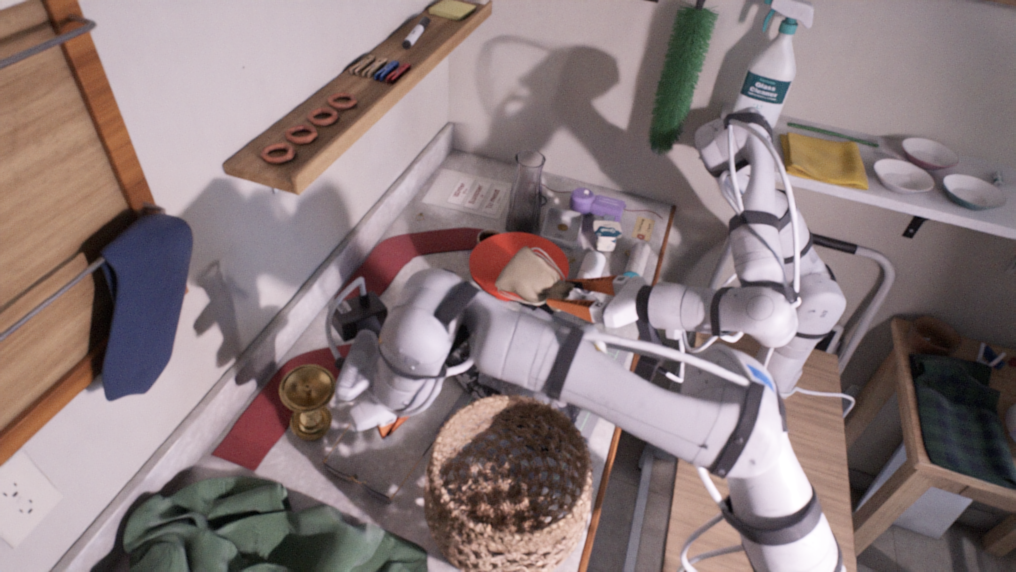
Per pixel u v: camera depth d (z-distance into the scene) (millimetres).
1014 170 1287
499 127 1656
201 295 923
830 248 1536
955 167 1278
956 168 1275
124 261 683
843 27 1245
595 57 1451
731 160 964
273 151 915
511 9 1445
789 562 641
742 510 667
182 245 733
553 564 842
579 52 1456
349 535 858
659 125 1411
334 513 895
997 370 1499
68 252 673
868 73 1283
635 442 2134
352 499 972
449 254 1413
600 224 1453
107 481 845
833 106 1346
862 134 1352
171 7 728
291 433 1048
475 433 975
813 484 1262
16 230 610
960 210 1161
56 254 660
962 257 1462
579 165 1649
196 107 809
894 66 1259
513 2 1433
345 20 1083
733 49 1340
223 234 932
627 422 585
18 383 659
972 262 1462
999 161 1306
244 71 877
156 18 713
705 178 1552
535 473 1001
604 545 1863
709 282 1697
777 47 1227
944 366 1423
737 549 741
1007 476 1251
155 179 778
